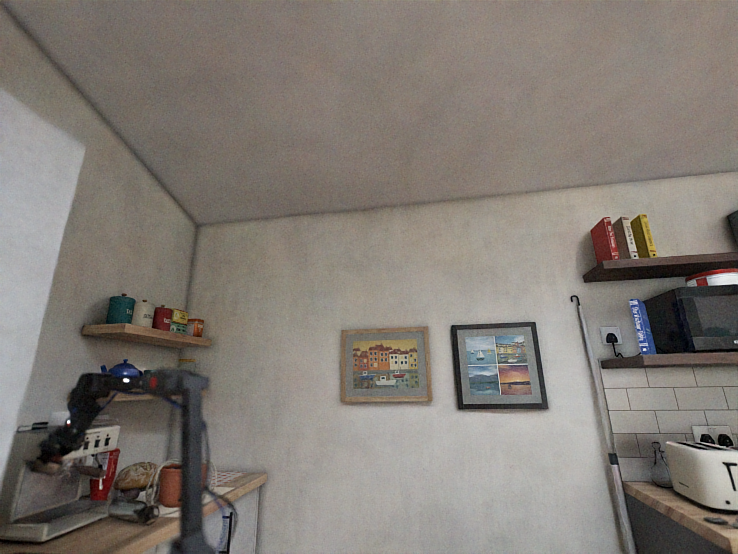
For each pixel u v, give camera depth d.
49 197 0.908
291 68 1.511
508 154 1.841
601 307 1.816
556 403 1.731
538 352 1.787
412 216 2.144
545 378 1.770
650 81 1.509
